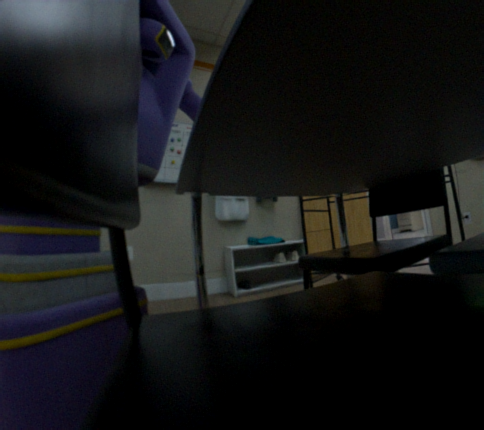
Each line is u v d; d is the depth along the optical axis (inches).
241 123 11.85
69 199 2.55
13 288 4.99
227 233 83.24
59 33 2.03
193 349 5.48
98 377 6.90
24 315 4.79
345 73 9.57
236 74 8.11
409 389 4.09
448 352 5.43
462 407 3.27
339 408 3.56
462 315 7.67
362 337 7.03
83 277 9.44
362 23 7.17
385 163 26.31
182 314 8.44
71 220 2.97
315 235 105.98
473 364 4.64
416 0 6.61
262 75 8.55
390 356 5.65
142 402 2.64
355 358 5.67
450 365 4.80
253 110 10.86
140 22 15.21
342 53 8.36
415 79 10.92
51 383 4.33
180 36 20.37
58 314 6.30
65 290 7.79
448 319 7.57
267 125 12.69
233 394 3.69
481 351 5.13
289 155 18.42
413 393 3.93
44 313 5.67
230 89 8.87
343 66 9.10
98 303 9.26
